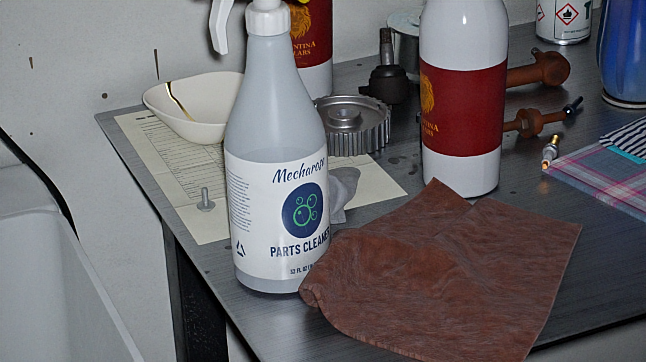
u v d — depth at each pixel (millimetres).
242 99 1070
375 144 1352
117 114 1453
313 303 1108
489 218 1199
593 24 1627
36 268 1375
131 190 1524
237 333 1674
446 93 1209
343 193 1242
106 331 1211
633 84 1399
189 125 1344
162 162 1349
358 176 1292
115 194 1518
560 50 1561
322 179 1098
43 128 1447
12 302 1379
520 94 1460
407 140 1373
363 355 1050
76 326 1347
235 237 1122
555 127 1387
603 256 1164
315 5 1398
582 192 1265
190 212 1258
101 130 1476
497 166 1263
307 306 1113
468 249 1158
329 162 1336
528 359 1906
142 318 1606
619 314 1086
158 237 1566
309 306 1112
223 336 1535
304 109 1070
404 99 1420
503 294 1109
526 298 1104
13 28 1385
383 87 1411
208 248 1200
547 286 1118
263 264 1113
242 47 1503
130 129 1418
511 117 1411
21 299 1382
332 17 1437
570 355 1938
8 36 1387
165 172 1330
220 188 1297
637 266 1148
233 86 1441
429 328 1071
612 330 1951
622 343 1972
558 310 1094
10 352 1400
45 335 1408
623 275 1137
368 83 1500
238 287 1142
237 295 1131
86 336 1306
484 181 1256
